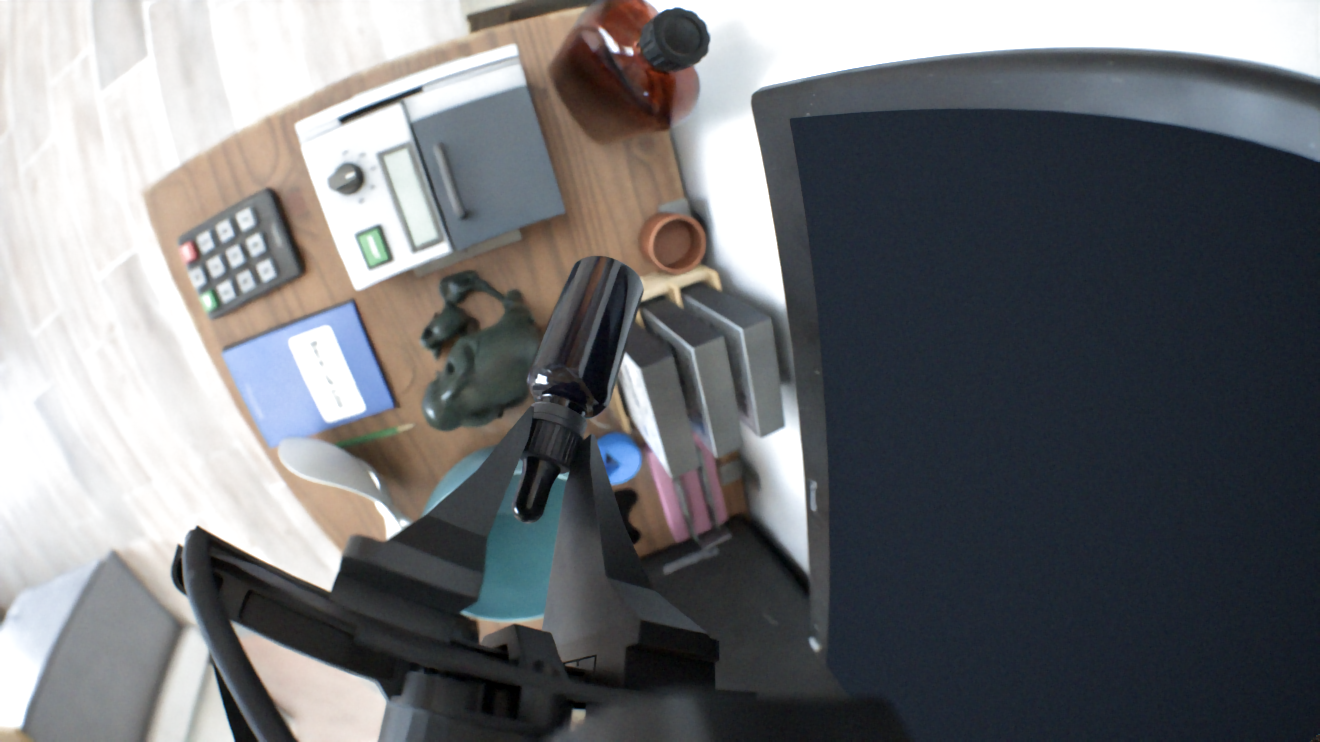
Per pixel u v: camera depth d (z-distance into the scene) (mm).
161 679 850
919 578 175
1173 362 59
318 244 352
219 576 75
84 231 653
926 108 100
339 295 374
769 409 373
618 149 412
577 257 438
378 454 438
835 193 149
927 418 144
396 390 423
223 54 685
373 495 327
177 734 745
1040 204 81
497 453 135
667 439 350
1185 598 58
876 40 176
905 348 144
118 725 556
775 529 575
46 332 658
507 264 418
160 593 1029
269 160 309
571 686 68
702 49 205
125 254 735
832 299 175
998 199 91
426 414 333
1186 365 56
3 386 592
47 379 689
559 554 152
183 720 808
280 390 372
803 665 411
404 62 322
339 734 1529
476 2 395
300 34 747
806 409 230
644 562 588
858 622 245
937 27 143
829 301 177
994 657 133
